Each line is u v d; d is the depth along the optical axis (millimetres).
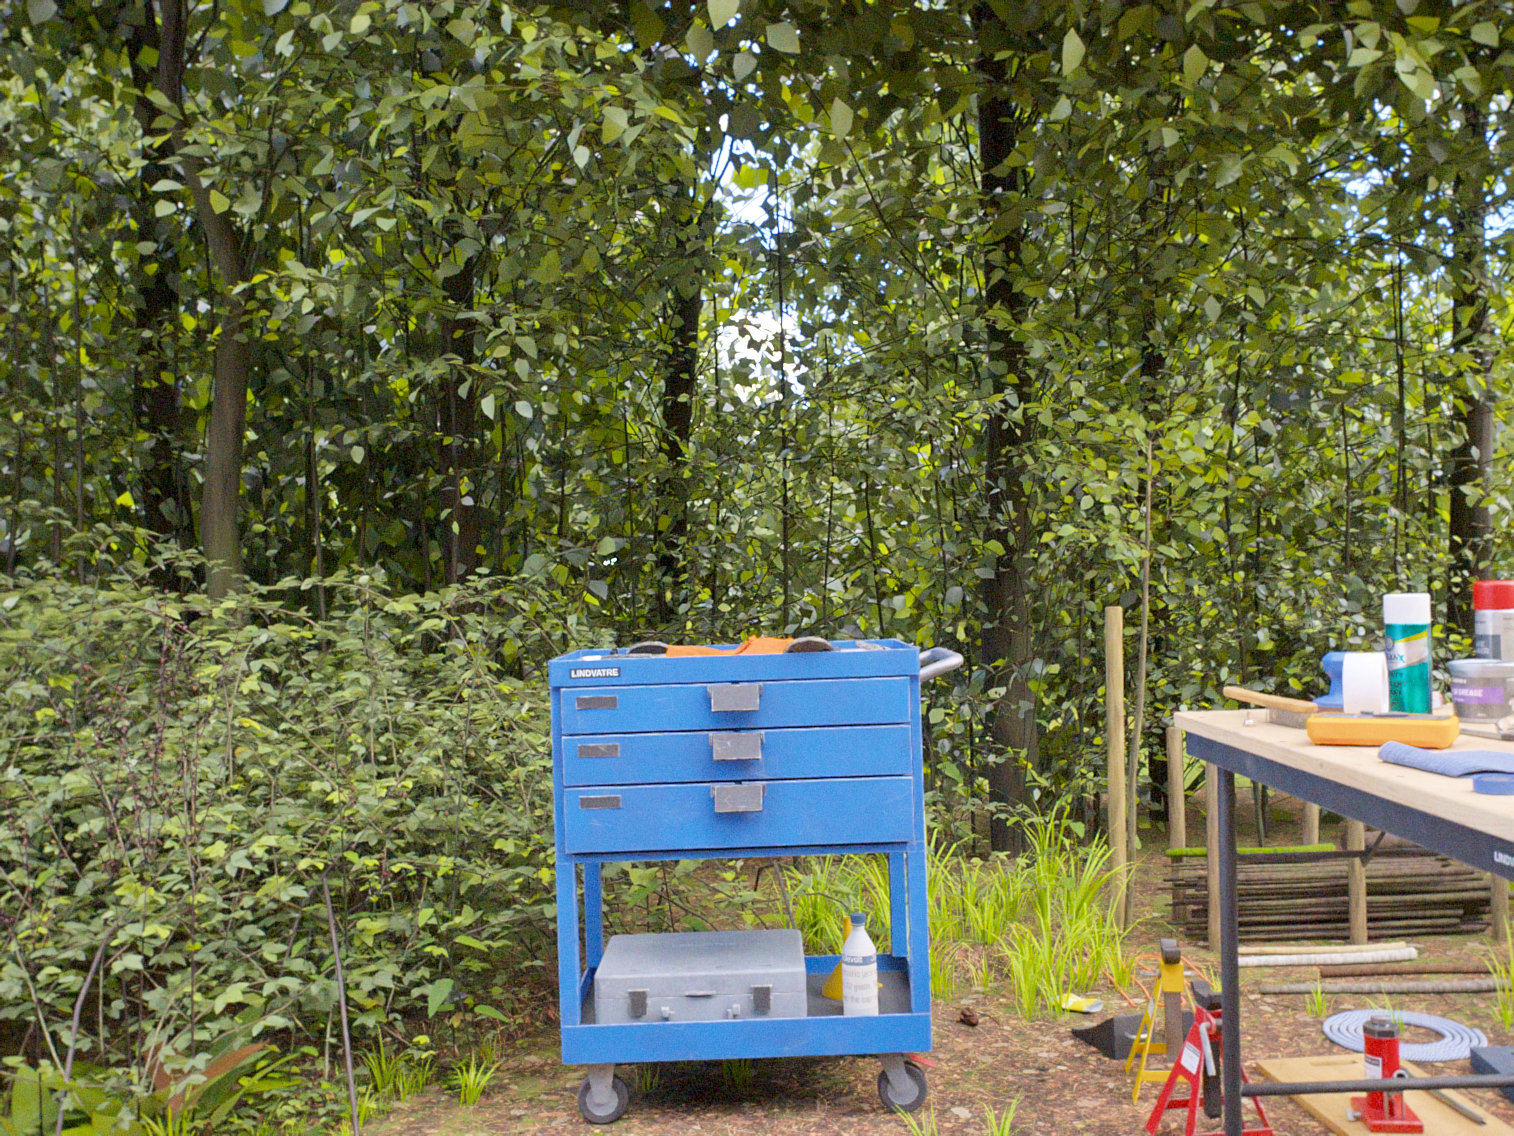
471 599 4056
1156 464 3506
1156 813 5866
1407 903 3931
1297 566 5599
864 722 2688
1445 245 4976
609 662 2686
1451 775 1497
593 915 3105
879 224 4980
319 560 4455
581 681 2685
